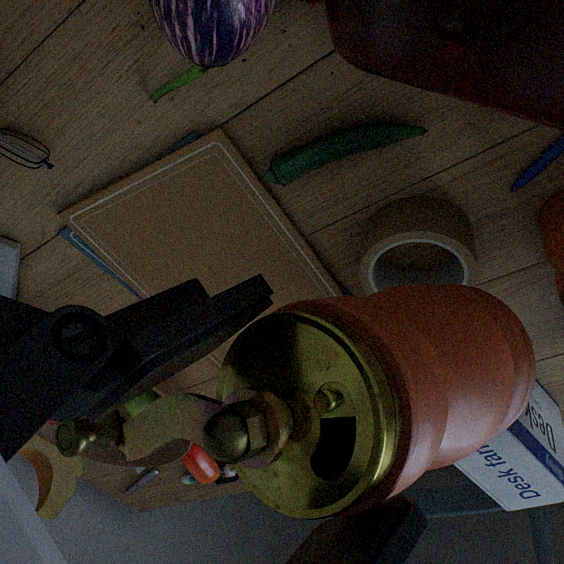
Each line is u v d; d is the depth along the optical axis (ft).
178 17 1.135
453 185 1.608
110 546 3.510
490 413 0.519
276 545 4.643
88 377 0.308
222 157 1.633
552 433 2.024
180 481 3.245
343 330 0.402
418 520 0.394
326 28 1.365
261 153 1.638
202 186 1.717
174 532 3.912
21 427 0.276
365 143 1.482
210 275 1.982
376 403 0.380
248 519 4.497
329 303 0.435
